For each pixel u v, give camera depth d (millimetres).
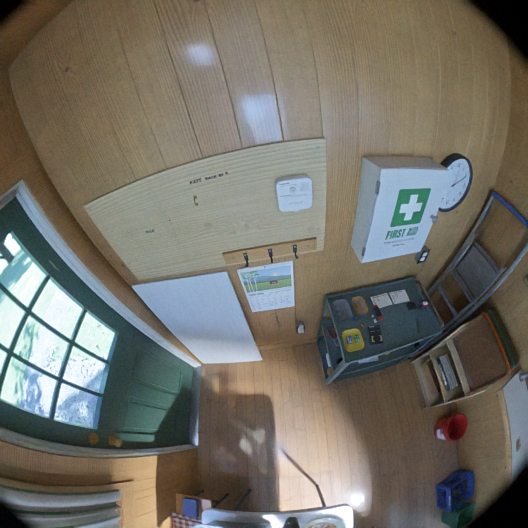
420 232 667
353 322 1004
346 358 876
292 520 371
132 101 424
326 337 1310
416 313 913
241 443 1218
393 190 539
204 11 240
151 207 697
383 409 1136
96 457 421
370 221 652
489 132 339
